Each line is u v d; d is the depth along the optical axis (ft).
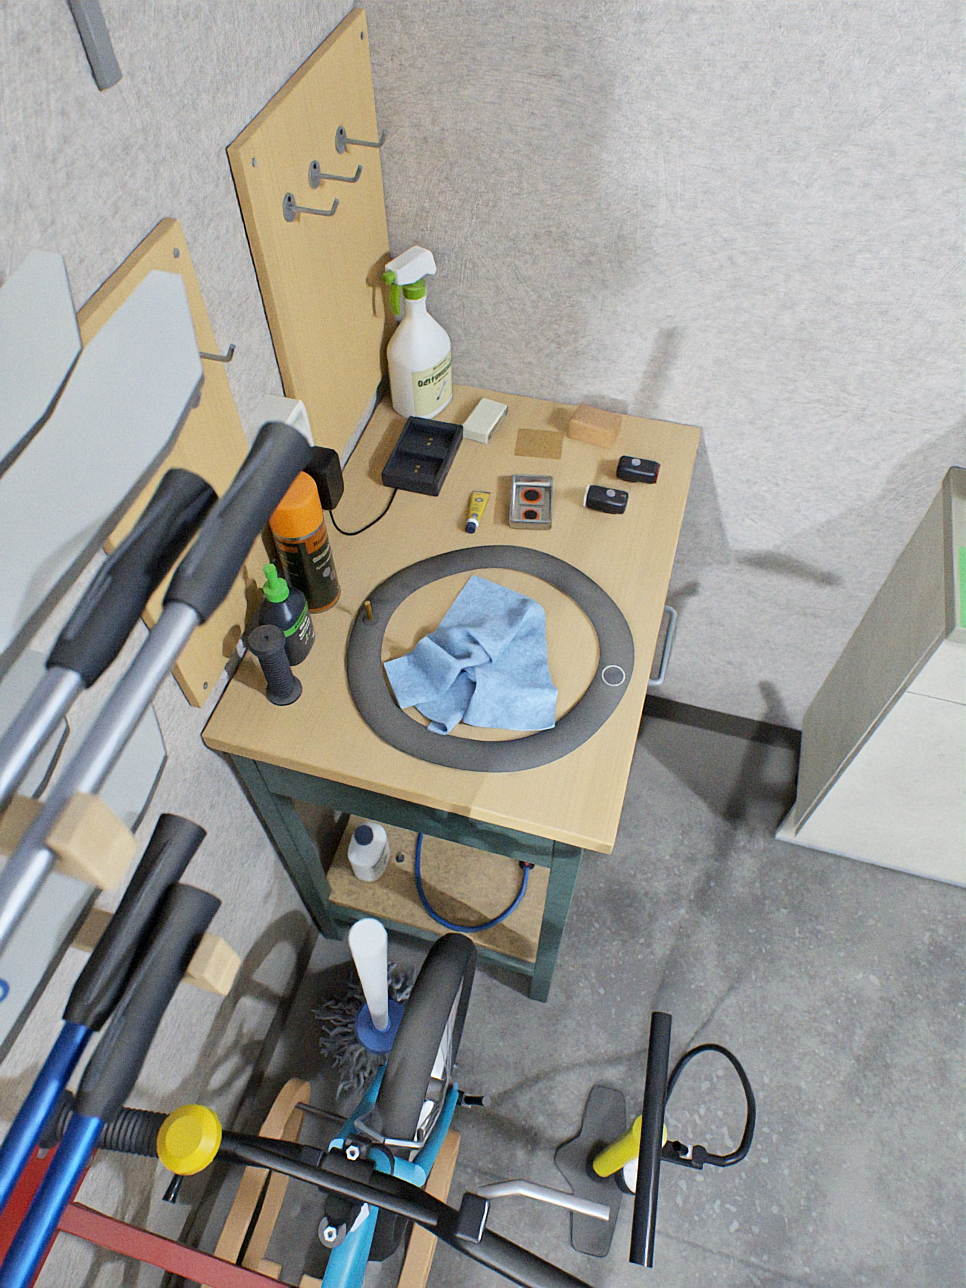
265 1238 4.683
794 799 6.209
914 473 4.200
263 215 2.857
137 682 1.328
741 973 5.529
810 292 3.633
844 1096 5.127
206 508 1.566
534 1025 5.366
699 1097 5.131
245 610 3.394
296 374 3.361
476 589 3.734
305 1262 4.701
